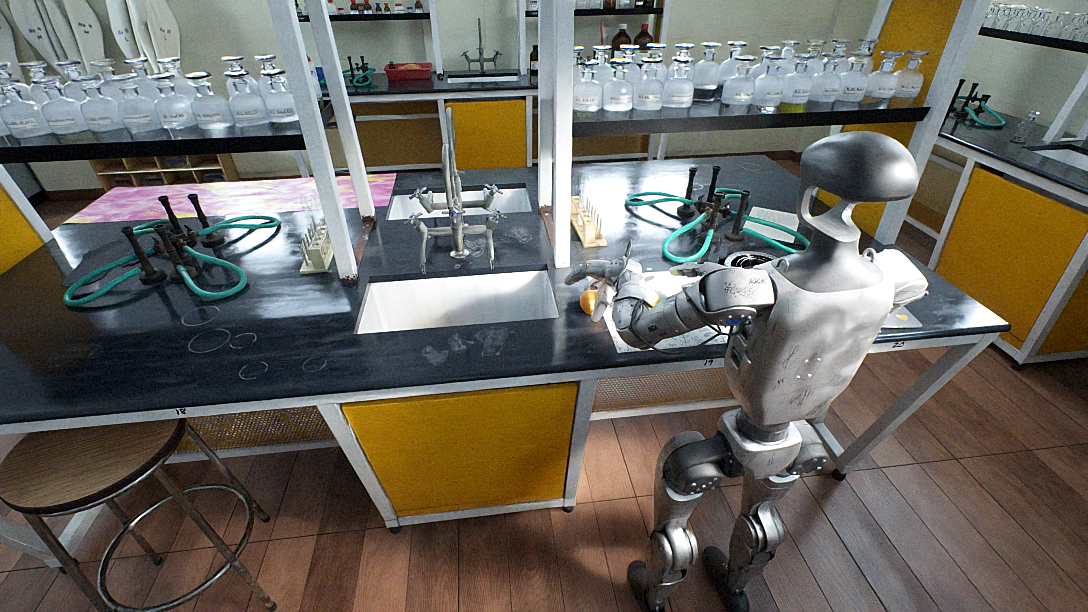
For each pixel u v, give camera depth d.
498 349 1.083
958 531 1.585
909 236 3.181
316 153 1.125
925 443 1.864
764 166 1.964
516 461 1.357
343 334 1.129
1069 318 2.021
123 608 1.189
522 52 3.330
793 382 0.796
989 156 2.110
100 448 1.061
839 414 1.982
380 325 1.384
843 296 0.708
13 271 1.360
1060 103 2.537
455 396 1.095
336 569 1.501
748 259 1.333
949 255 2.411
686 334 1.119
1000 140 2.202
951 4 1.194
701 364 1.108
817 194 1.725
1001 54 2.801
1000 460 1.801
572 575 1.482
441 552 1.541
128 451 1.054
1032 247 2.010
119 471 1.013
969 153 2.195
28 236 1.445
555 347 1.087
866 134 0.636
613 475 1.761
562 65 1.092
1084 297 1.958
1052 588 1.443
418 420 1.142
